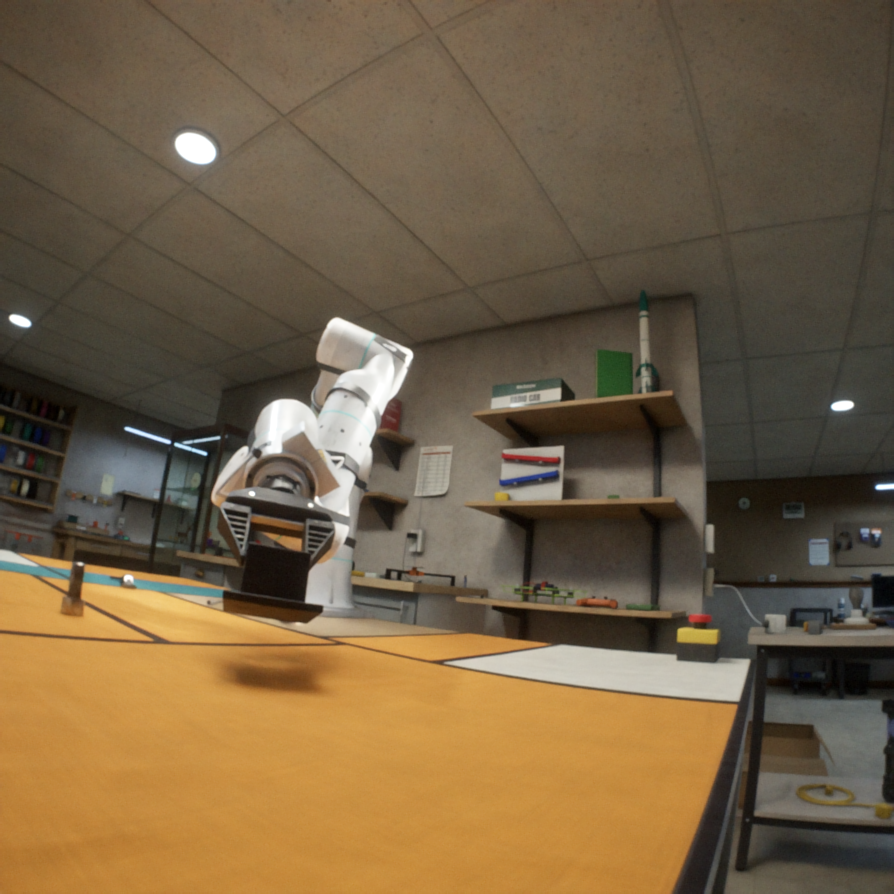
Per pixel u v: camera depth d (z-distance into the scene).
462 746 0.308
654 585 2.059
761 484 5.558
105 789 0.162
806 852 1.345
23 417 4.112
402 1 1.106
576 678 0.610
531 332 2.744
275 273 2.477
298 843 0.159
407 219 2.031
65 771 0.165
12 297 2.716
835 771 2.105
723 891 0.681
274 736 0.278
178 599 0.993
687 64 1.195
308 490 0.672
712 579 1.996
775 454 4.616
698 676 0.640
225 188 1.859
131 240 2.189
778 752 2.115
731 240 1.903
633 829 0.192
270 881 0.131
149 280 2.555
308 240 2.201
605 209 1.855
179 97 1.400
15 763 0.156
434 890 0.140
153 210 1.977
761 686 1.442
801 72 1.123
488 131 1.549
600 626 2.153
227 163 1.721
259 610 0.454
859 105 1.164
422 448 2.924
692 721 0.391
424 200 1.911
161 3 1.059
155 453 5.377
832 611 4.252
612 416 2.151
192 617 0.755
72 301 2.786
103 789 0.161
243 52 1.254
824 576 4.928
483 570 2.524
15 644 0.333
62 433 4.457
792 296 2.190
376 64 1.310
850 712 3.341
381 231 2.119
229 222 2.076
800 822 1.250
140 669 0.367
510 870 0.157
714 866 0.169
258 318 2.963
